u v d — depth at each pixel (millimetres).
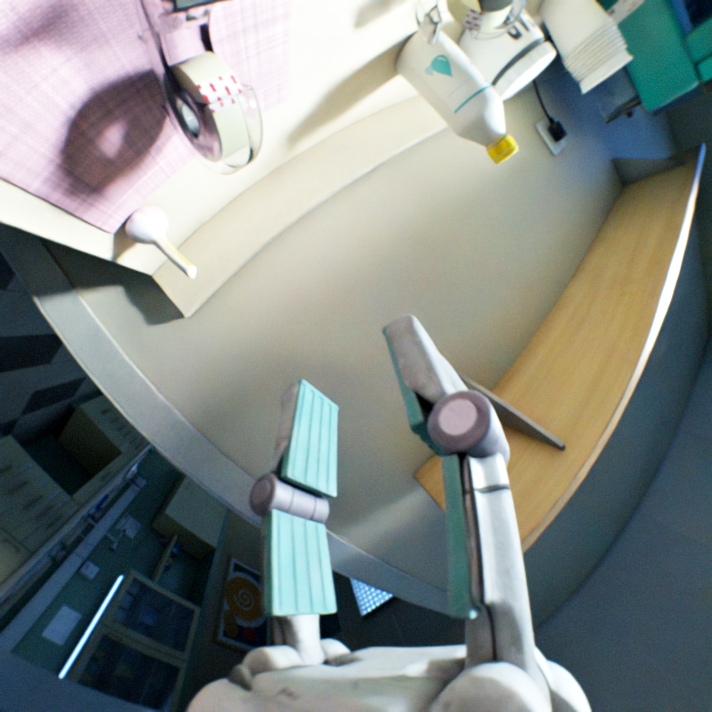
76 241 118
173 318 269
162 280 244
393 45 152
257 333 295
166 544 1938
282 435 86
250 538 3108
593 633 588
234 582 2198
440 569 434
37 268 202
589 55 167
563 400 262
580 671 512
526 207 364
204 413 292
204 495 2693
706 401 794
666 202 285
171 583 1637
